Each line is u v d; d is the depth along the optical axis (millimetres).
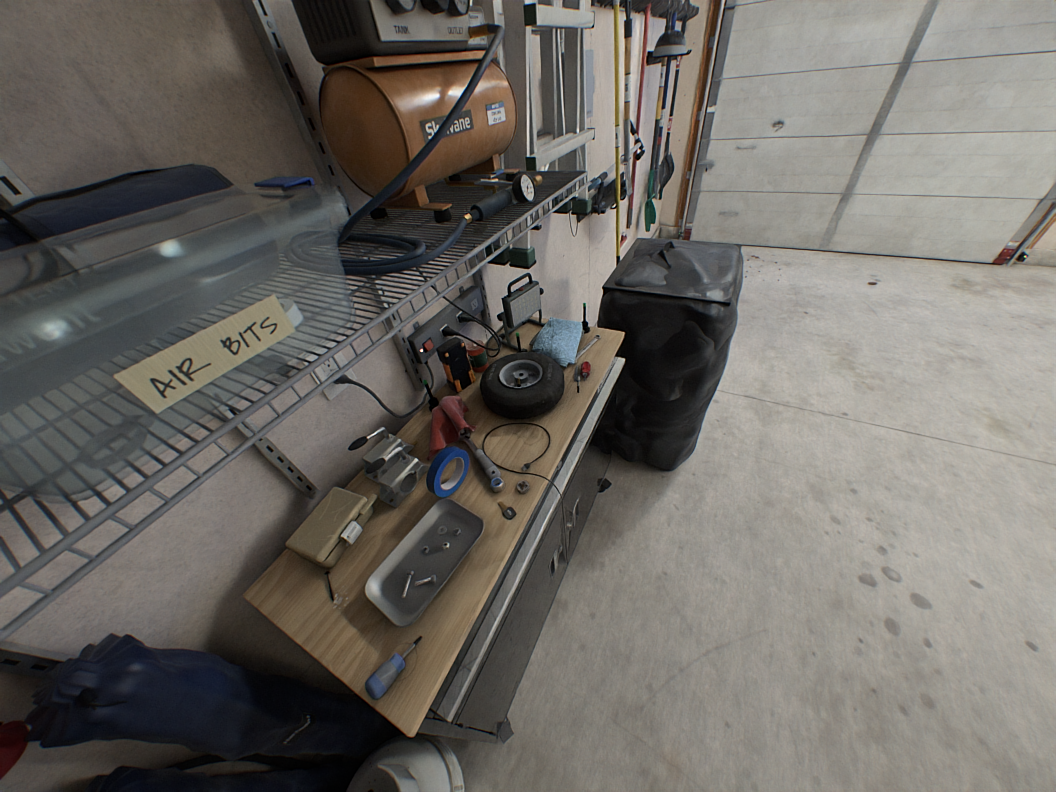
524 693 1280
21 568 218
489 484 847
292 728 758
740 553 1556
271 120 616
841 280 3154
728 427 2075
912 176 2975
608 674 1295
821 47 2745
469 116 659
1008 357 2254
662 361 1435
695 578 1502
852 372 2299
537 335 1247
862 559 1486
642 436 1787
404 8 490
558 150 1114
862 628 1314
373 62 512
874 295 2928
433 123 590
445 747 1085
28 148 410
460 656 654
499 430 972
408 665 597
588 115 1547
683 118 3479
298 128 657
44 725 440
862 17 2565
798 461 1862
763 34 2837
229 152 577
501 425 980
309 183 367
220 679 607
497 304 1433
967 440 1846
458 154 677
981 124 2633
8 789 518
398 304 436
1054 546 1439
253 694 665
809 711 1166
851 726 1129
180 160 528
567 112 1250
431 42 576
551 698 1262
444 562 707
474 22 675
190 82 516
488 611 729
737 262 1445
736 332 2744
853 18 2586
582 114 1284
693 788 1070
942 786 1016
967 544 1483
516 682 1117
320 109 589
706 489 1799
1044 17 2235
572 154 1333
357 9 473
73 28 416
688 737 1153
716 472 1865
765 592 1436
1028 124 2534
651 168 2892
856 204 3251
